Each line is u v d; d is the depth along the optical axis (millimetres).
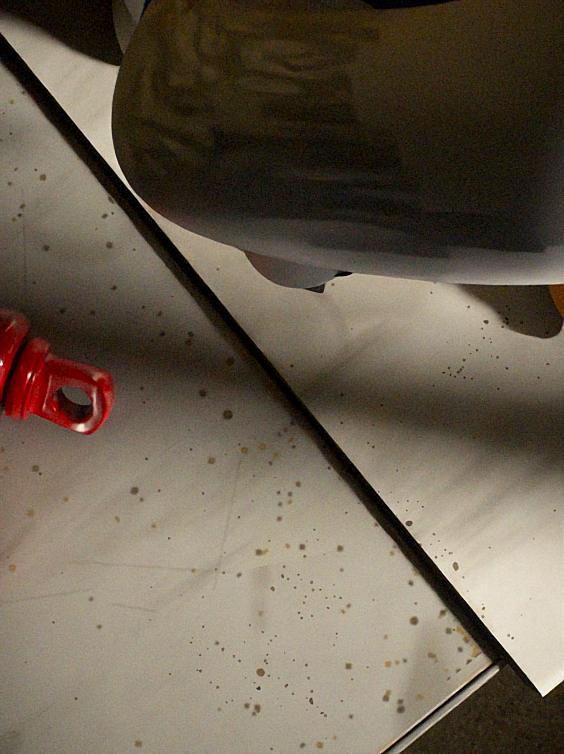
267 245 430
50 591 642
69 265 653
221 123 400
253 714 638
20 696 639
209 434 647
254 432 647
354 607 641
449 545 637
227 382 649
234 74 396
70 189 656
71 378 615
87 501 645
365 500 645
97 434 647
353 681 639
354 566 643
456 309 645
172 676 639
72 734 637
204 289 665
